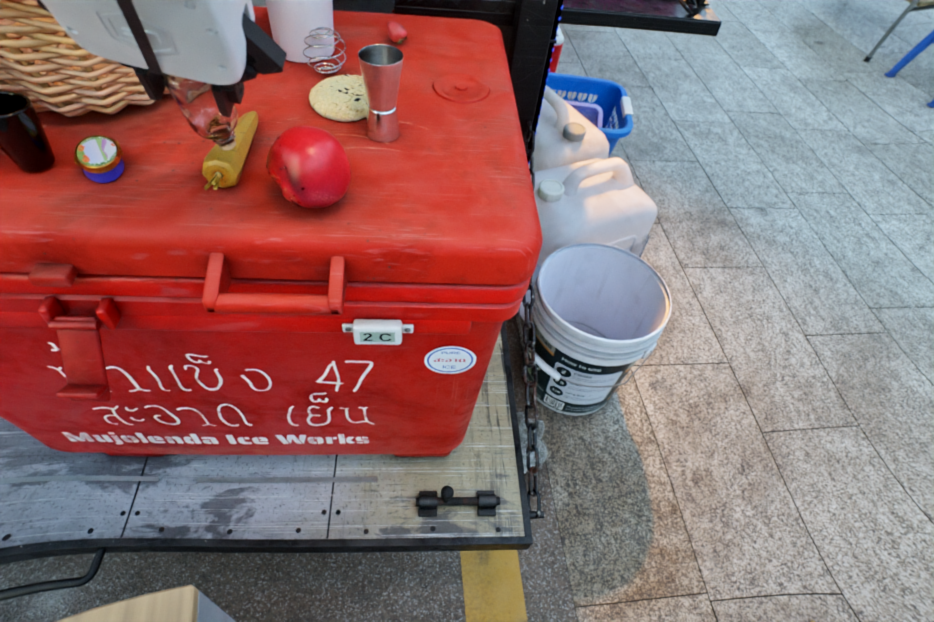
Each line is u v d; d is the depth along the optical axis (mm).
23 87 514
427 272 508
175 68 329
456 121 616
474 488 907
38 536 805
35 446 891
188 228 472
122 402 704
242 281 515
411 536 849
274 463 908
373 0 2182
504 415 1000
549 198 1353
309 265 495
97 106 543
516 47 910
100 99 539
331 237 481
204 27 287
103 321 518
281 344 611
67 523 818
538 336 1287
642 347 1169
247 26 324
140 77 370
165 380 663
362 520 859
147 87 382
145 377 657
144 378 658
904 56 2891
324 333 597
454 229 497
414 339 613
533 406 935
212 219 479
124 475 872
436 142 586
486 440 965
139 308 535
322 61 681
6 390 671
